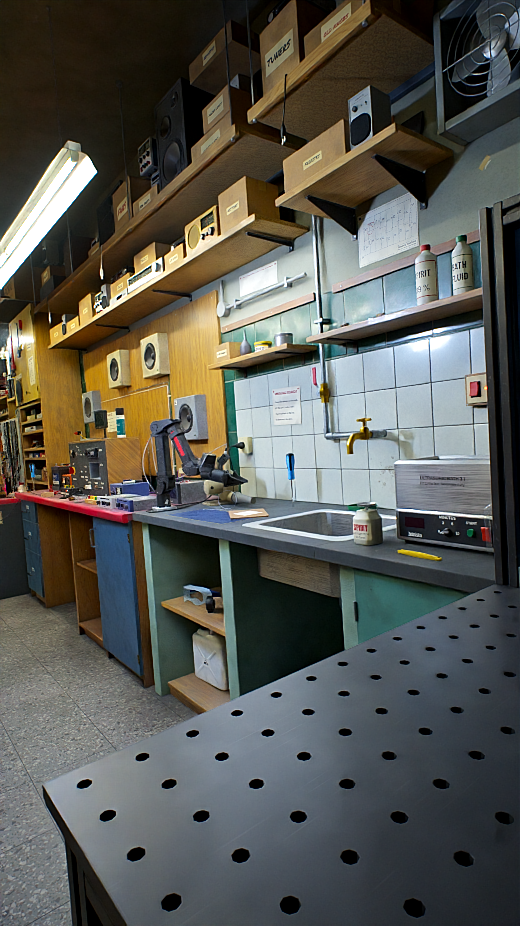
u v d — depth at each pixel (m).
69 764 1.956
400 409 1.917
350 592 1.392
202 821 0.400
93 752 2.022
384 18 1.483
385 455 1.990
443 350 1.756
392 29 1.526
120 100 2.727
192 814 0.396
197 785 0.429
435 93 1.704
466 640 0.679
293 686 0.586
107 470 3.249
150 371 3.328
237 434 2.766
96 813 0.404
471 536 1.218
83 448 3.541
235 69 2.264
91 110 2.940
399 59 1.653
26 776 1.901
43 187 2.432
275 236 2.248
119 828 0.387
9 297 4.426
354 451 2.115
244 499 2.304
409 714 0.513
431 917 0.300
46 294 4.152
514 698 0.530
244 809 0.398
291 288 2.337
